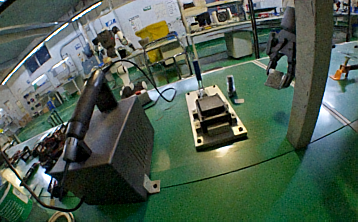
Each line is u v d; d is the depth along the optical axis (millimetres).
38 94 5724
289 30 218
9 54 3909
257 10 3079
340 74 324
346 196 128
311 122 198
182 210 221
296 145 230
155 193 263
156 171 305
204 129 330
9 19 2108
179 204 232
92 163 189
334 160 179
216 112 325
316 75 151
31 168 455
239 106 396
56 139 463
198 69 429
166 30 3829
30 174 436
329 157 189
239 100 417
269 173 221
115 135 230
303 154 219
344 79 320
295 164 212
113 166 187
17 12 2134
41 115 6232
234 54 2965
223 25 2564
